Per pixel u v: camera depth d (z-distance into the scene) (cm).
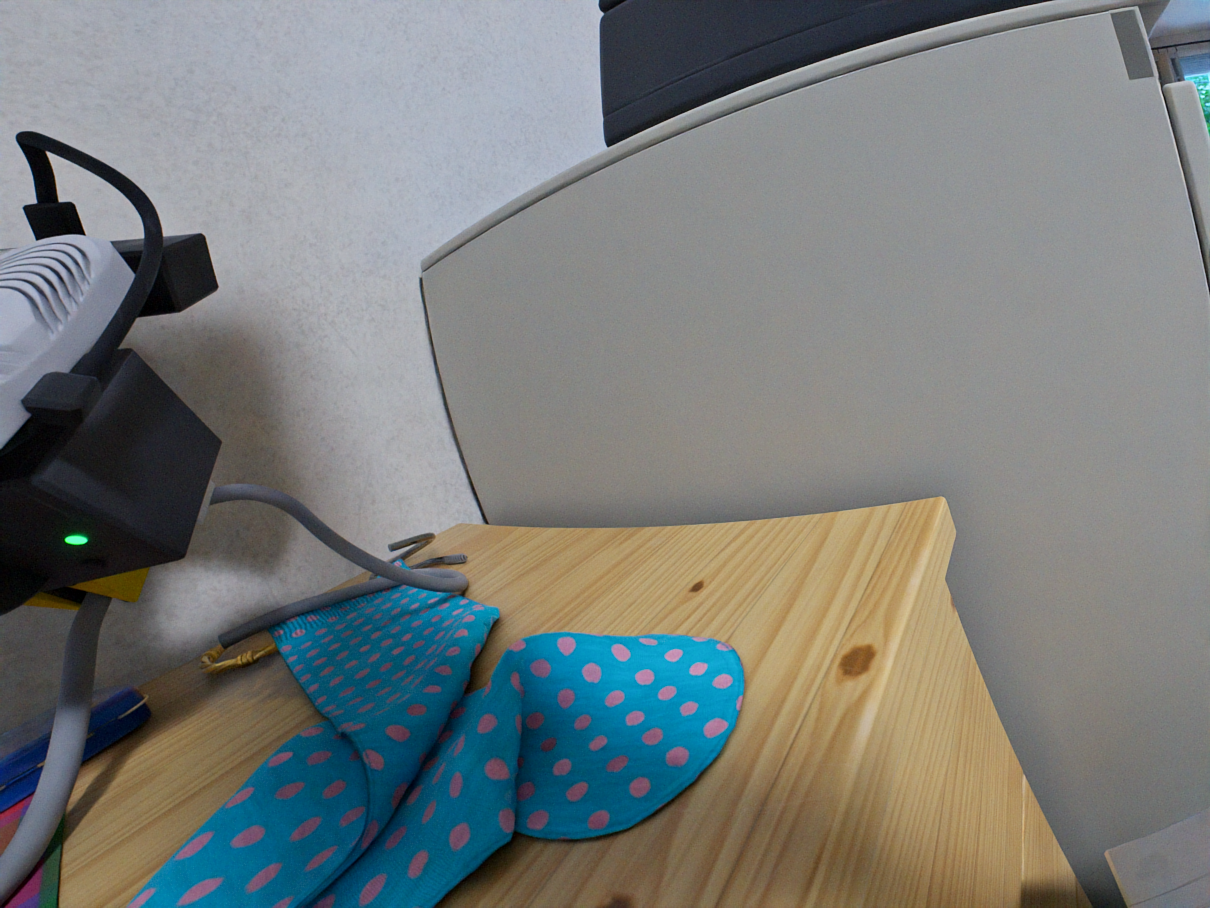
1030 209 23.6
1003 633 25.2
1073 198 23.5
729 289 24.1
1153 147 23.3
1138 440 24.3
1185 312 23.8
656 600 14.9
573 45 46.9
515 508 25.6
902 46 23.1
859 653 11.8
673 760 7.2
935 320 24.0
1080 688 25.5
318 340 14.5
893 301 24.0
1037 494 24.6
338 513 13.1
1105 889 27.8
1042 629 25.2
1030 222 23.6
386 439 19.1
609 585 16.0
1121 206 23.5
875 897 6.6
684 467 24.8
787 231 23.8
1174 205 23.5
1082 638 25.2
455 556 16.5
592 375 24.6
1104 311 23.9
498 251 24.2
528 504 25.5
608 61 24.3
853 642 12.3
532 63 39.9
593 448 24.9
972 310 24.0
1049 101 23.2
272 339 10.8
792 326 24.1
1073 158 23.4
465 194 31.0
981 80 23.2
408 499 19.6
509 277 24.3
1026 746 25.9
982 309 23.9
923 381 24.2
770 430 24.6
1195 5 337.6
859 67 23.4
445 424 25.4
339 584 11.3
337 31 14.7
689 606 14.6
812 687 10.5
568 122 46.3
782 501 24.8
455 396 25.1
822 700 10.0
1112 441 24.3
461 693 6.9
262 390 9.6
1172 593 24.9
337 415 15.1
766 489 24.8
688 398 24.5
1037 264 23.8
